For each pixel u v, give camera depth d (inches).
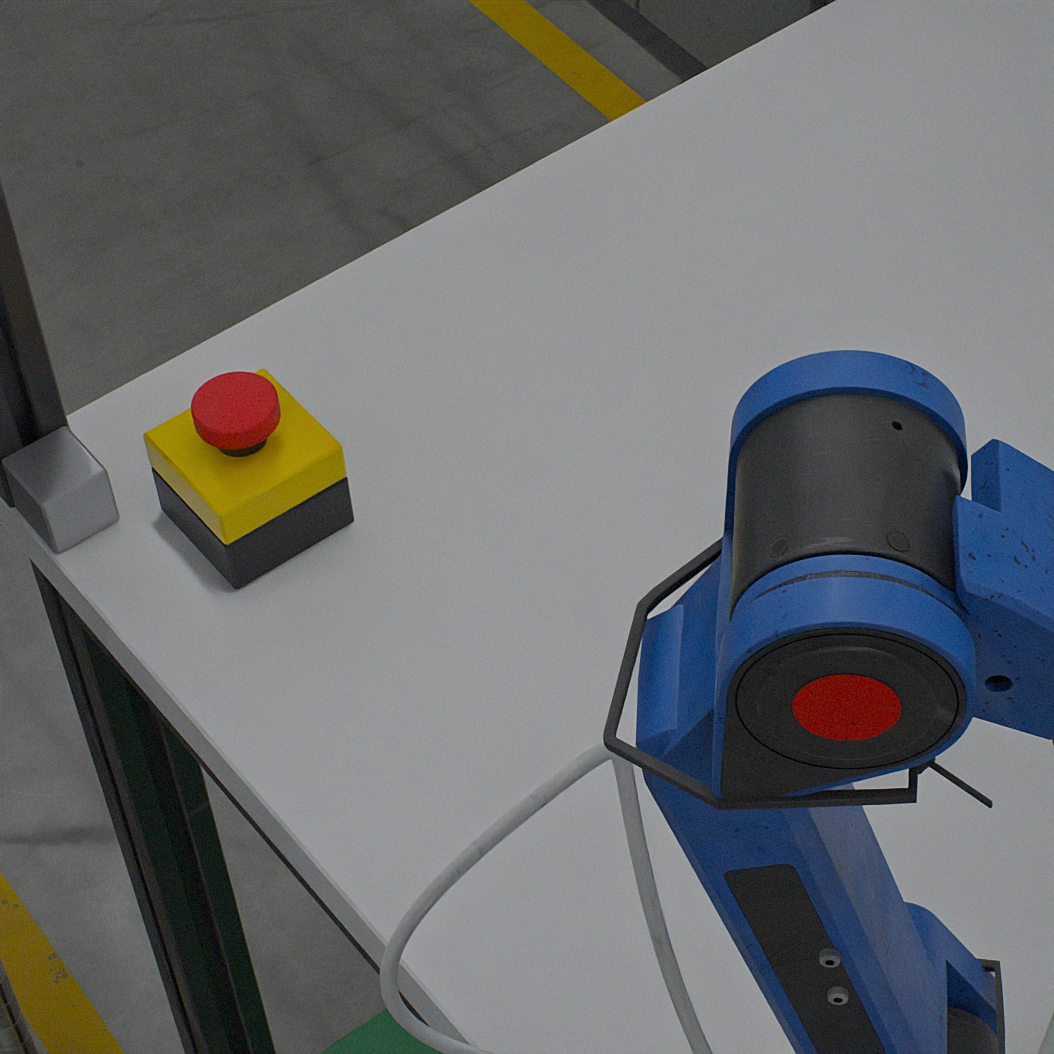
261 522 45.92
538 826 42.85
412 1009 43.80
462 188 107.85
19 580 94.49
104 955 83.40
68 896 85.02
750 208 52.91
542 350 50.44
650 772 26.08
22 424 47.66
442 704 44.69
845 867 28.44
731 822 27.17
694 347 50.27
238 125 111.44
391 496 48.05
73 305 104.31
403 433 49.13
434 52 114.12
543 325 50.92
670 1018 40.27
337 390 50.01
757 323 50.62
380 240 105.94
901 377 25.51
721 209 52.94
